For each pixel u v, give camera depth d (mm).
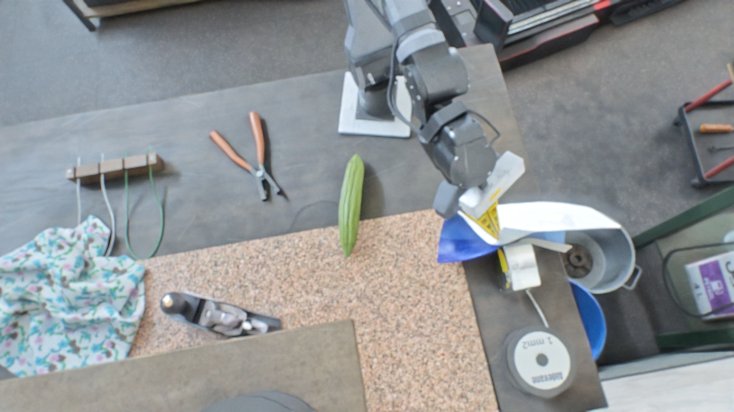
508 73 1909
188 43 2031
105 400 326
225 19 2067
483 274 782
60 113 1938
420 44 499
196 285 792
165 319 775
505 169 558
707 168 1639
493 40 1717
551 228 684
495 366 732
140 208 849
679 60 1895
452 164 498
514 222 739
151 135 900
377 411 713
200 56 2005
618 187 1723
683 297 1389
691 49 1910
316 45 1998
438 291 771
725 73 1865
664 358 1356
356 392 321
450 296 767
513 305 763
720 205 1168
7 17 2125
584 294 1374
